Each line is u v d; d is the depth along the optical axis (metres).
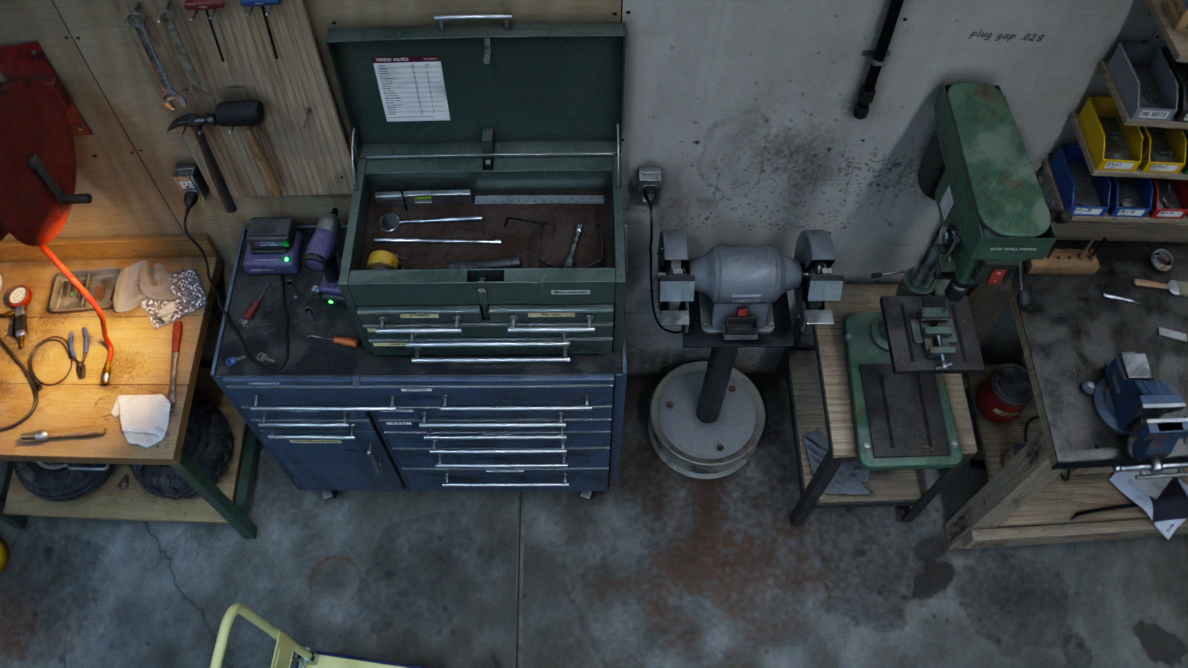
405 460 2.700
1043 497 2.827
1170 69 1.862
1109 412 2.237
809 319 2.331
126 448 2.317
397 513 3.066
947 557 2.983
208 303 2.558
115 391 2.401
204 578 2.943
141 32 1.810
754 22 1.920
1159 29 1.729
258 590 2.927
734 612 2.901
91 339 2.482
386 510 3.071
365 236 2.176
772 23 1.921
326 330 2.324
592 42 1.952
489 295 2.058
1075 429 2.238
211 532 3.023
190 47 1.905
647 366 3.270
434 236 2.175
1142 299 2.436
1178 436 2.055
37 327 2.501
